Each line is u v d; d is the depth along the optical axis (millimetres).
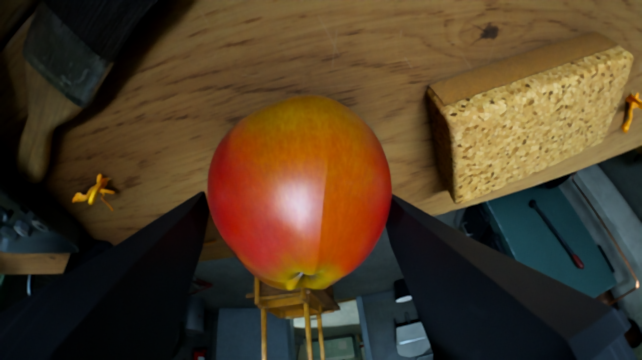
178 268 65
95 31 61
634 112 134
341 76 103
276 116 75
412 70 104
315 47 93
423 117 123
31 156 89
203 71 93
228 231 70
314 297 1531
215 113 108
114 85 88
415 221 78
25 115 83
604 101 87
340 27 88
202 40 84
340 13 84
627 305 876
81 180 123
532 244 1173
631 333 773
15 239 150
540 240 1171
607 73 75
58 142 100
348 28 89
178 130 111
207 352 2938
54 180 119
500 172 115
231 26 82
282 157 67
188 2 73
